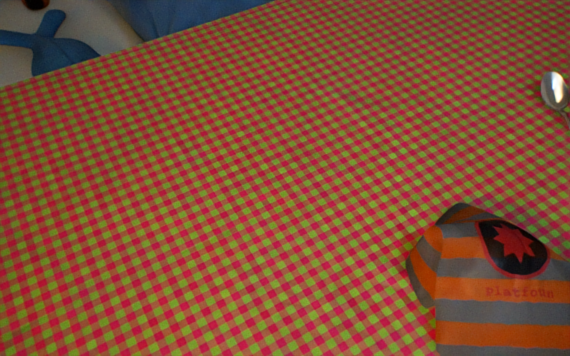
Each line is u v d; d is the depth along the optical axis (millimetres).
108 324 446
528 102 614
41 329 444
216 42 694
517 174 546
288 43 692
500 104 613
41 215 519
